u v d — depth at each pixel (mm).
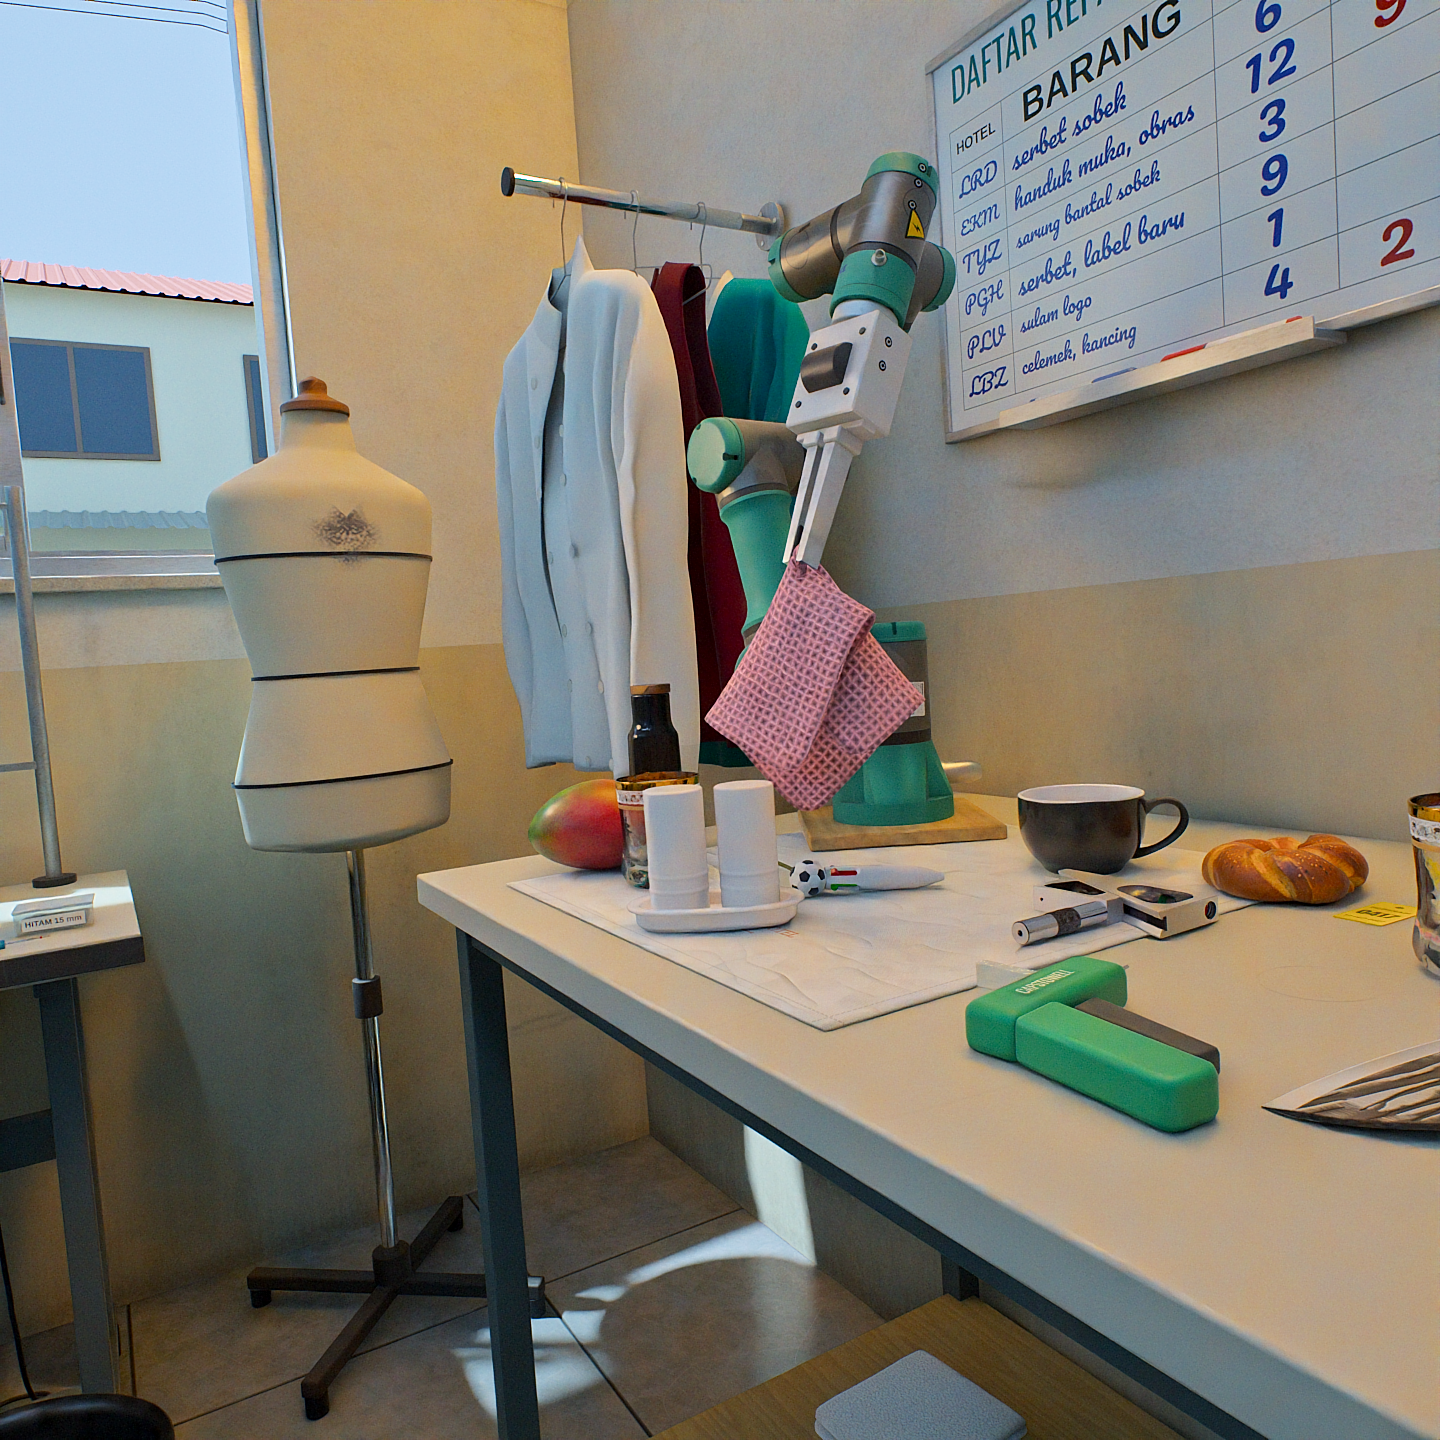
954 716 1404
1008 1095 474
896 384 850
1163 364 1023
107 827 1811
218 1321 1772
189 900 1877
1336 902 748
